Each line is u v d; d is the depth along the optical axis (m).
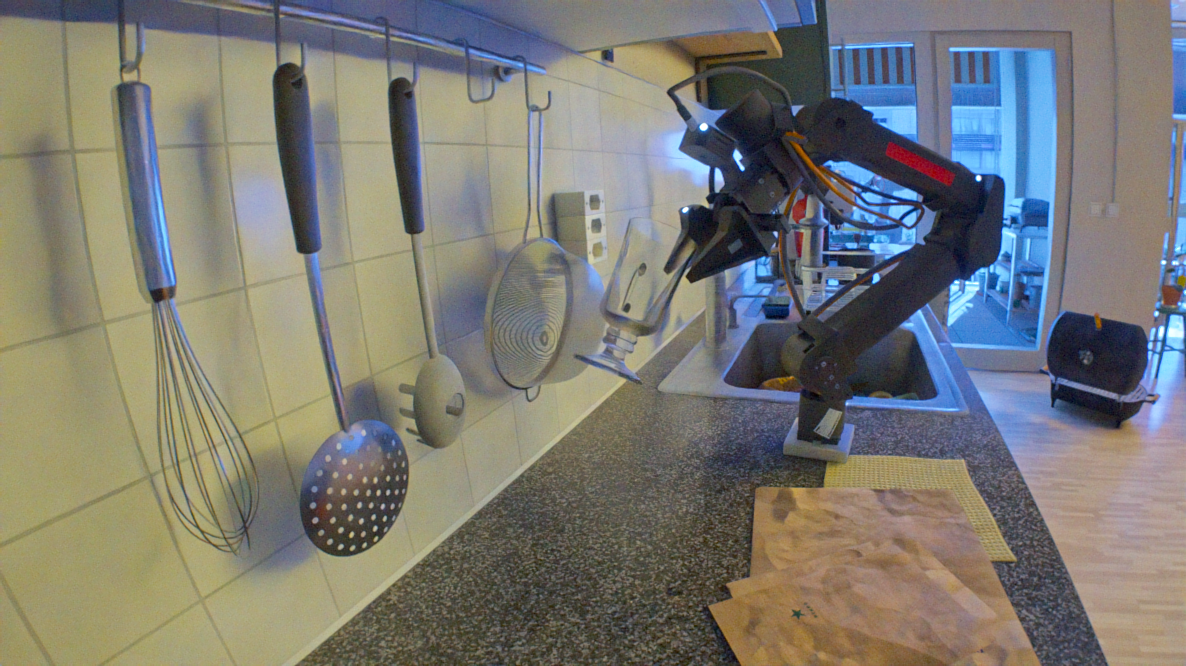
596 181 0.817
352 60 0.389
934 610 0.364
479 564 0.478
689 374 0.957
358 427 0.347
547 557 0.488
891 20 2.842
